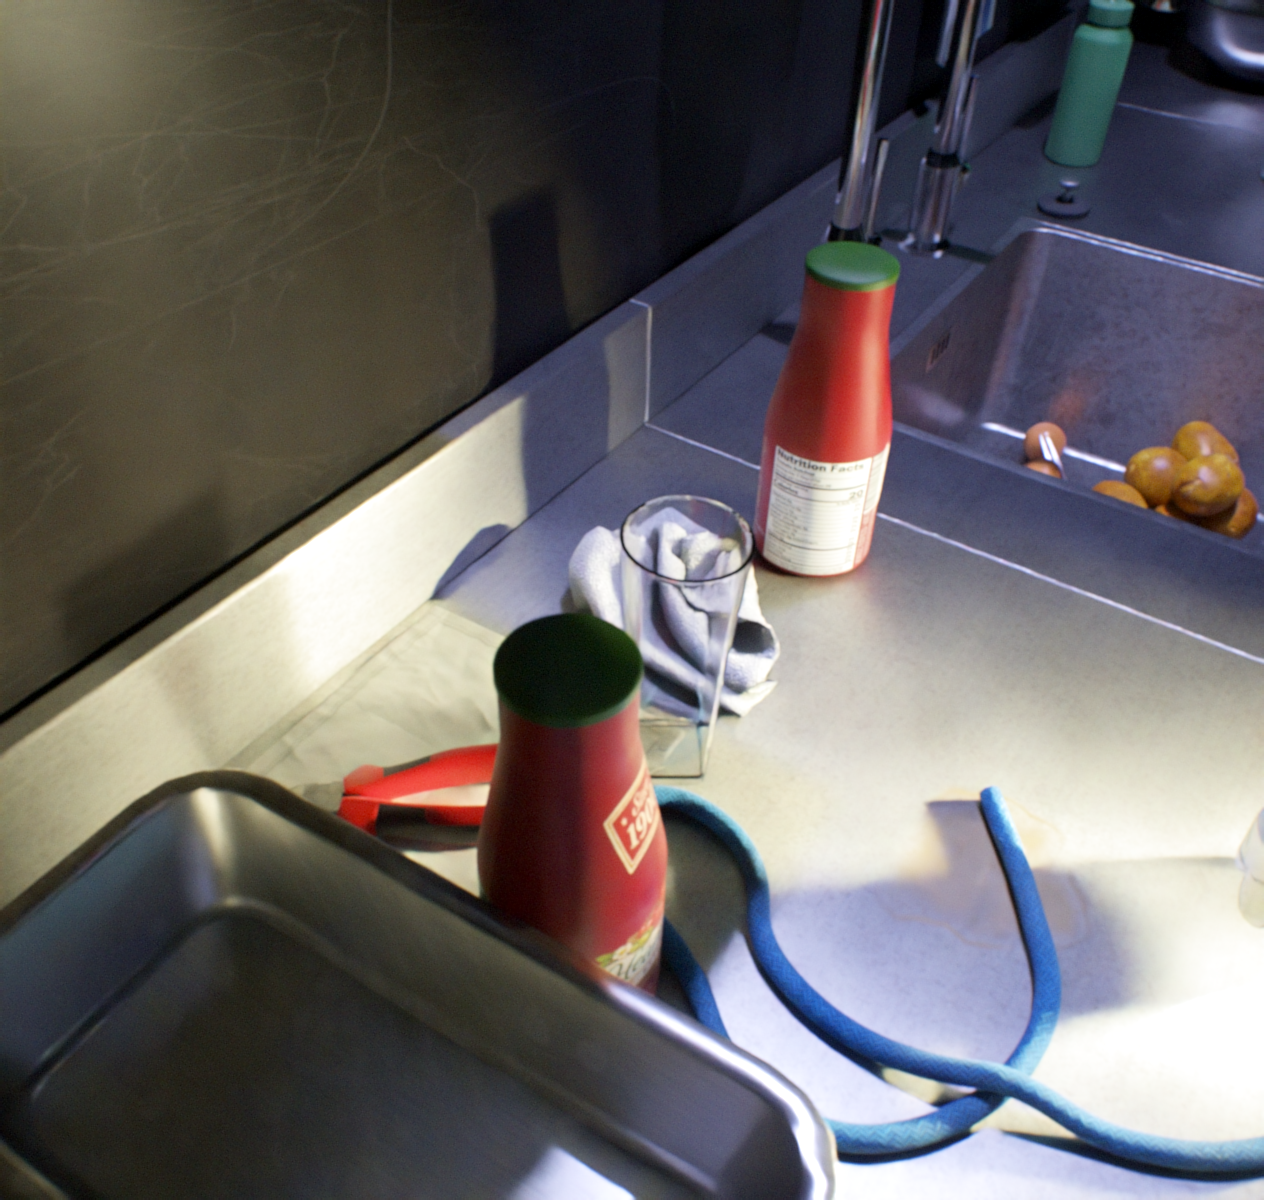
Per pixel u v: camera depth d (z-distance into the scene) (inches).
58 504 20.61
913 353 41.56
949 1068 19.97
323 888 19.79
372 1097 18.52
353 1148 17.92
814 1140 15.65
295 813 19.53
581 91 28.71
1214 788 25.74
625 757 17.01
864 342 26.81
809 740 26.52
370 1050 19.11
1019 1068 20.28
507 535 31.87
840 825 24.73
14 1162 15.23
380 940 19.55
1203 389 48.01
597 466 34.43
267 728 26.32
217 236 21.29
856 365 27.06
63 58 17.70
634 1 29.14
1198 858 24.31
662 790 24.65
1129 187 51.55
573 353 31.50
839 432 27.85
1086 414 51.44
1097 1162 19.57
